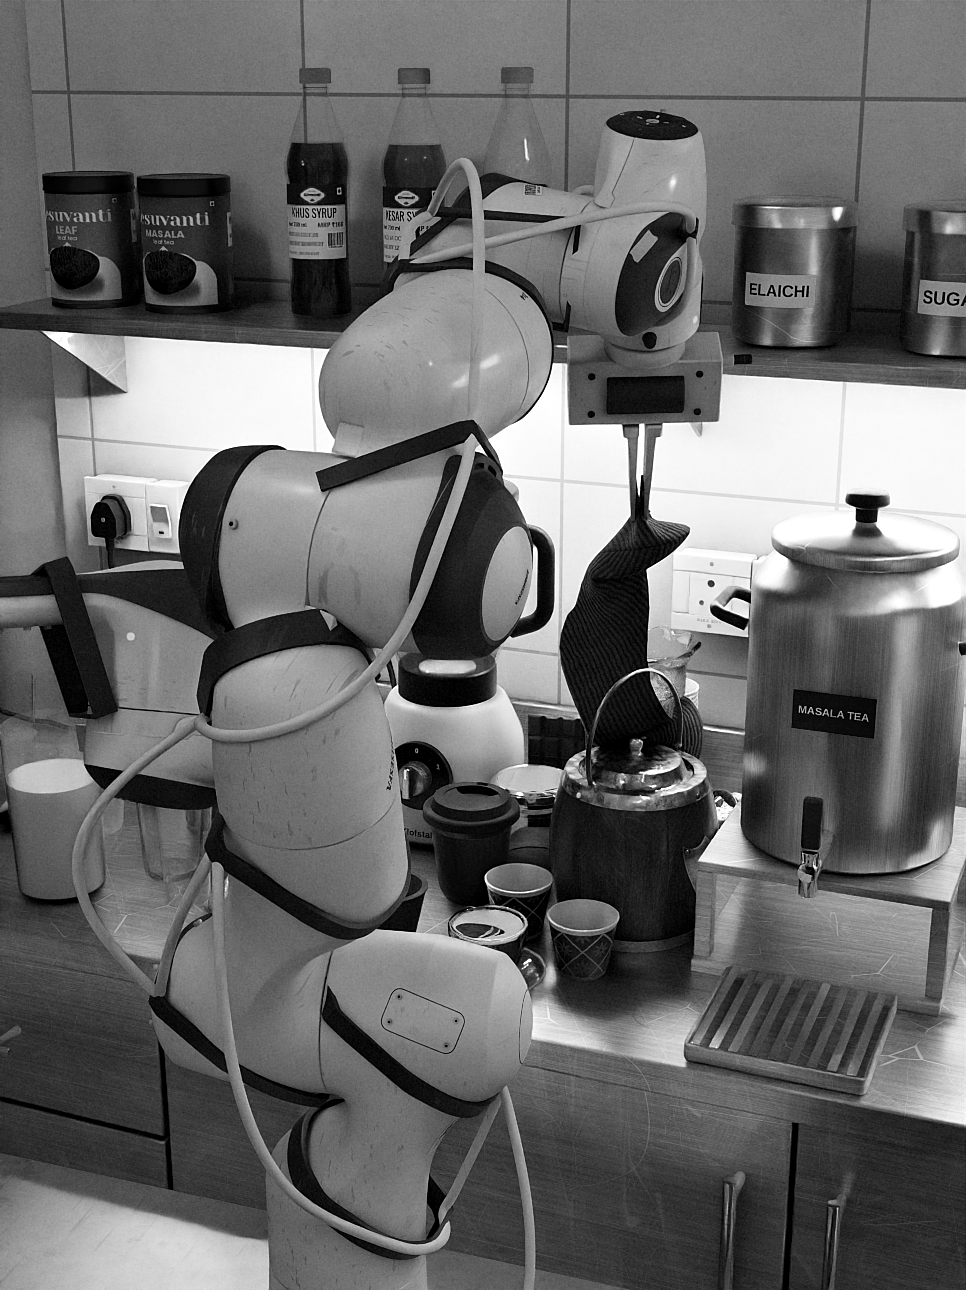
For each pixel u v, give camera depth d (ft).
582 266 4.307
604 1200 5.115
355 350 3.462
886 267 5.832
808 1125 4.742
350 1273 3.982
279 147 6.503
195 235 6.262
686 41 5.858
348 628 3.442
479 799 5.697
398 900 3.681
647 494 5.197
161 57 6.572
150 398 7.017
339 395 3.488
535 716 6.263
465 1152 5.249
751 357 4.916
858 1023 5.026
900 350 5.559
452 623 3.335
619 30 5.928
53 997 5.677
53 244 6.458
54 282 6.511
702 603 6.309
